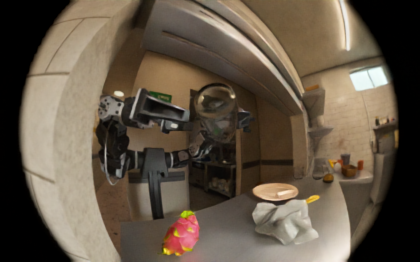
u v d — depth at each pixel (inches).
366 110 21.34
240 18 8.23
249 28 9.49
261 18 29.74
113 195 69.10
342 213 4.34
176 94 56.04
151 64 48.89
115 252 2.95
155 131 47.45
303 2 12.68
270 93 16.92
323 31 21.03
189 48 8.94
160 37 7.13
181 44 8.34
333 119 46.08
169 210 44.03
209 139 17.68
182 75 59.58
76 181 2.41
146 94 5.27
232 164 90.92
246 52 9.27
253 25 15.77
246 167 80.91
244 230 9.46
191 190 117.47
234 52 9.45
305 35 29.91
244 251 5.99
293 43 38.51
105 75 5.44
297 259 2.74
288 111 25.93
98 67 3.90
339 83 39.19
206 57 10.32
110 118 7.17
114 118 7.24
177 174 50.13
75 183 2.27
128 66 57.31
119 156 10.02
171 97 53.96
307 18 19.70
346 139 36.59
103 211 40.82
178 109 6.43
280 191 19.02
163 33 6.52
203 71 69.48
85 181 3.35
